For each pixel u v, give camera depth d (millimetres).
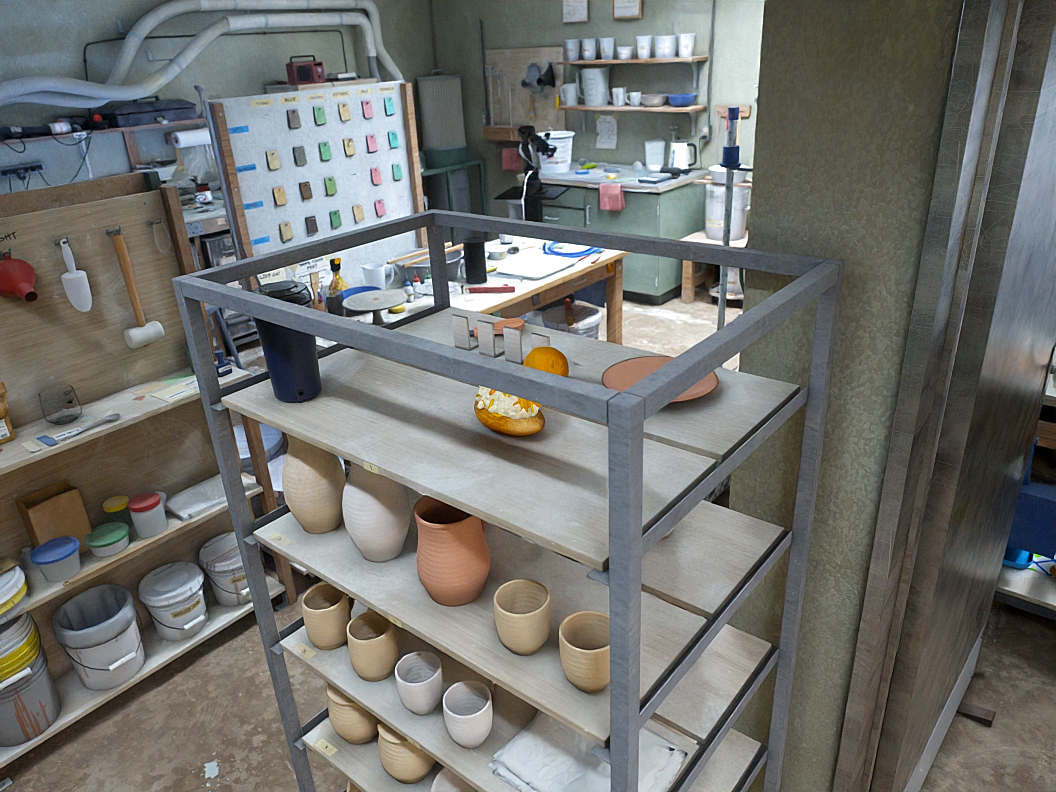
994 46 949
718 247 1178
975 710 2183
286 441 3456
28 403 2143
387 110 3514
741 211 5235
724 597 1137
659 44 5296
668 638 1066
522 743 1204
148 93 4757
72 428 2110
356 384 1266
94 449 2313
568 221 5721
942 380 1159
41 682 2161
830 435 1221
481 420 1075
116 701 2401
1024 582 2386
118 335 2290
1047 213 1296
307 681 2436
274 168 3142
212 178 5526
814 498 1235
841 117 1046
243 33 5450
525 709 1283
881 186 1045
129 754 2215
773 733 1450
